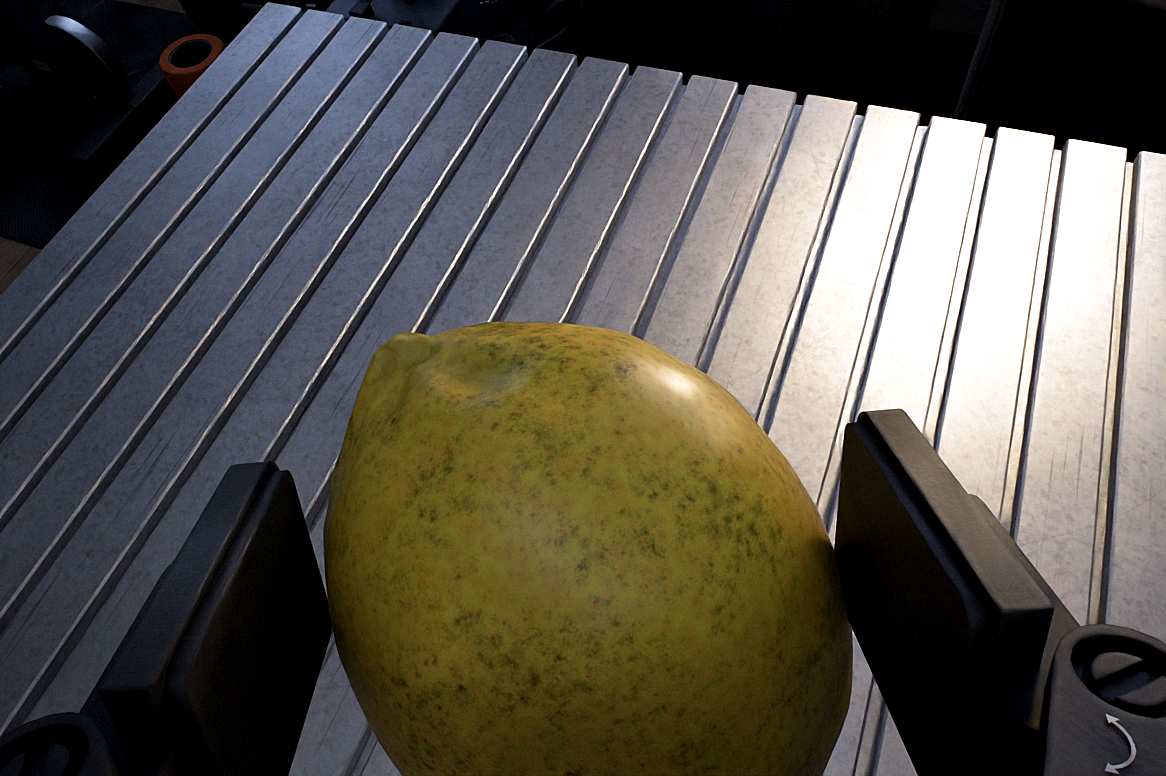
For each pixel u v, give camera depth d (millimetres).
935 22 1988
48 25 1929
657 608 95
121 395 579
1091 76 744
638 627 95
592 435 101
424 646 98
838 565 122
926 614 91
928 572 89
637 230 614
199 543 95
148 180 697
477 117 699
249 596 96
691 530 100
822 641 110
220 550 94
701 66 1705
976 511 91
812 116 661
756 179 630
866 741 428
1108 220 577
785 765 106
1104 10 691
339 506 110
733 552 101
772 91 681
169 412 567
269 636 101
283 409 559
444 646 97
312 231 646
